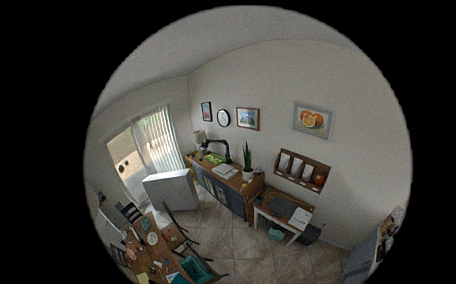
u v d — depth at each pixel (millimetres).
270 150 1436
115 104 652
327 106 744
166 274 510
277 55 712
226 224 1935
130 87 675
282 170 1373
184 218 1967
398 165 272
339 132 779
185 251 1378
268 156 1503
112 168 1064
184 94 1997
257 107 1244
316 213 1359
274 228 1672
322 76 601
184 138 2524
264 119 1271
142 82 856
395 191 324
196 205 2101
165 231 1246
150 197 1787
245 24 292
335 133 813
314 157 1083
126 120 1059
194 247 1482
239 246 1578
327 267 949
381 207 531
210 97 1659
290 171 1327
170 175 1853
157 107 1638
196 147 2906
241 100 1329
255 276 1108
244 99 1293
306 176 1210
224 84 1343
